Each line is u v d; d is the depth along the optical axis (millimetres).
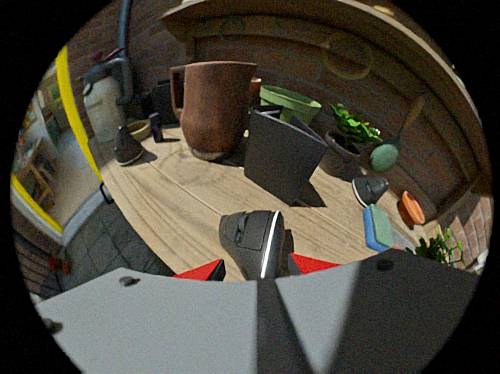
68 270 433
